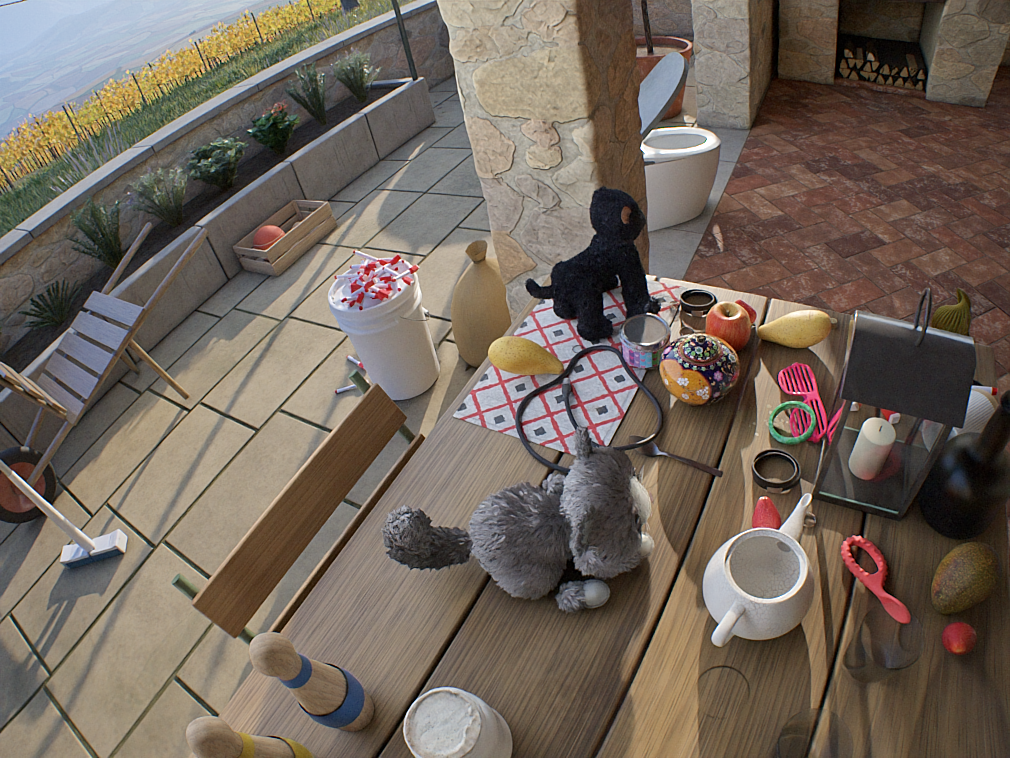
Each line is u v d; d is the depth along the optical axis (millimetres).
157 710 1355
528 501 678
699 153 2331
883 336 548
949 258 2095
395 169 3670
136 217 2987
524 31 1149
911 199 2458
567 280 952
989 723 451
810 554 647
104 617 1605
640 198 1644
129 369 2607
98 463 2162
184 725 1317
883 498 635
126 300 2514
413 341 1954
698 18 2919
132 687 1413
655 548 703
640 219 926
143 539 1833
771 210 2562
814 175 2745
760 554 651
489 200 1541
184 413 2287
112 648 1517
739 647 588
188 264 2780
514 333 1049
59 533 1907
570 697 590
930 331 538
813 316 853
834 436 613
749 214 2567
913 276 2059
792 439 757
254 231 3066
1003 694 464
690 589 654
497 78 1262
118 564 1758
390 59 4417
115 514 1942
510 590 663
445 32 4886
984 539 587
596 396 903
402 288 1866
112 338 2021
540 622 663
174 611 1597
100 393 2484
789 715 517
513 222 1553
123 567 1746
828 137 3051
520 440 872
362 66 4184
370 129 3675
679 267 2362
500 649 646
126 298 2512
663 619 635
